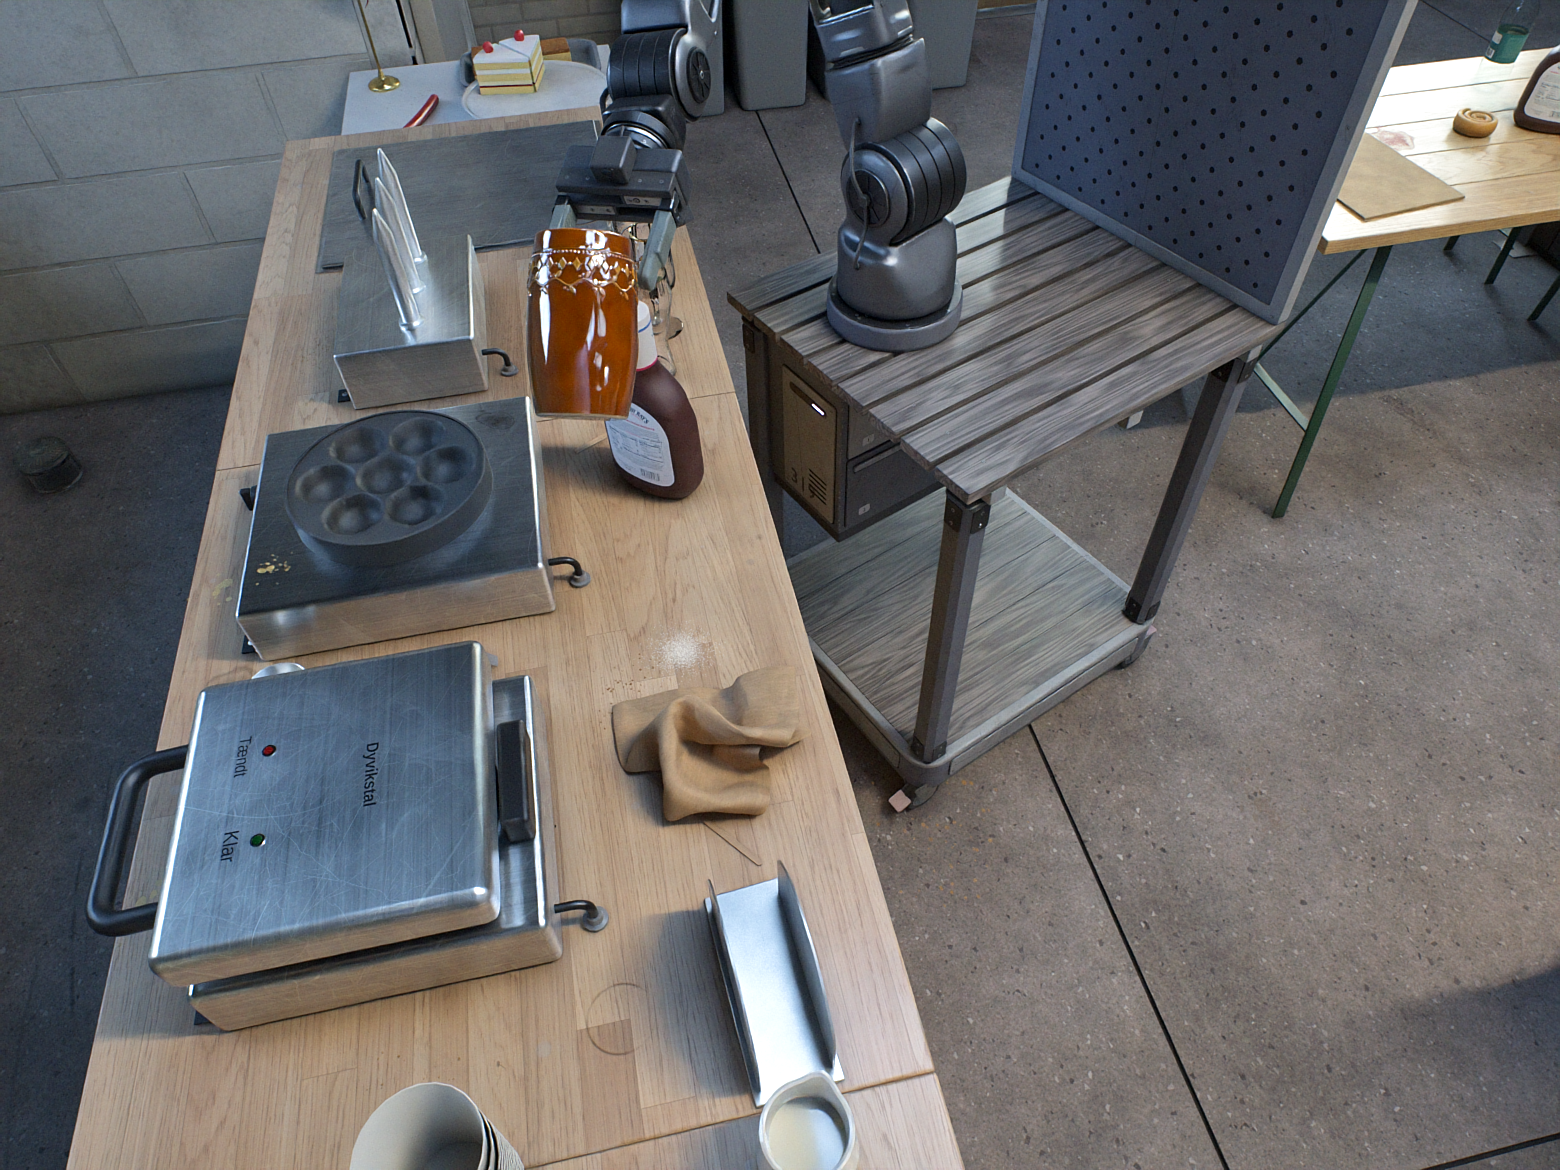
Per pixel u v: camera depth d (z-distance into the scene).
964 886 1.840
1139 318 1.532
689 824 0.926
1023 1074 1.632
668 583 1.116
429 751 0.824
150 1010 0.829
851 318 1.479
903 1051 0.795
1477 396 2.691
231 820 0.788
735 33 3.663
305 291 1.503
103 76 2.236
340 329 1.293
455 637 1.073
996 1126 1.584
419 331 1.286
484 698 0.867
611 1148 0.758
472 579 1.030
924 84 1.321
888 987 0.828
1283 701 2.083
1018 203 1.757
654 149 0.931
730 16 3.719
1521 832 1.884
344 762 0.820
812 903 0.875
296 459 1.149
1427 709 2.062
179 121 2.333
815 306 1.571
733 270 3.158
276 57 2.279
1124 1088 1.615
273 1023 0.820
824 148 3.658
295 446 1.163
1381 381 2.740
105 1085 0.792
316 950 0.744
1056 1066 1.639
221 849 0.772
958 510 1.357
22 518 2.512
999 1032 1.675
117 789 0.832
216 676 1.047
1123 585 2.084
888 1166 0.744
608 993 0.829
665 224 0.915
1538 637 2.174
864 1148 0.752
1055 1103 1.603
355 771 0.814
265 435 1.293
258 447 1.278
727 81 4.036
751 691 0.969
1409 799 1.933
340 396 1.337
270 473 1.135
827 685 2.002
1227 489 2.485
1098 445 2.599
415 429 1.147
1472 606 2.232
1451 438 2.587
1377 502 2.445
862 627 2.025
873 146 1.331
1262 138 1.402
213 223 2.514
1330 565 2.319
